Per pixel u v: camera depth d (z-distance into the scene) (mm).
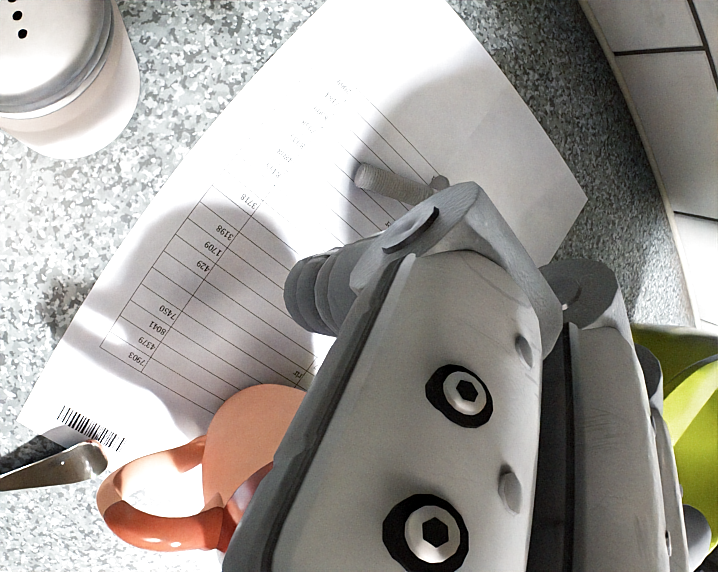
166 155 189
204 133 194
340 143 223
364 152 229
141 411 211
